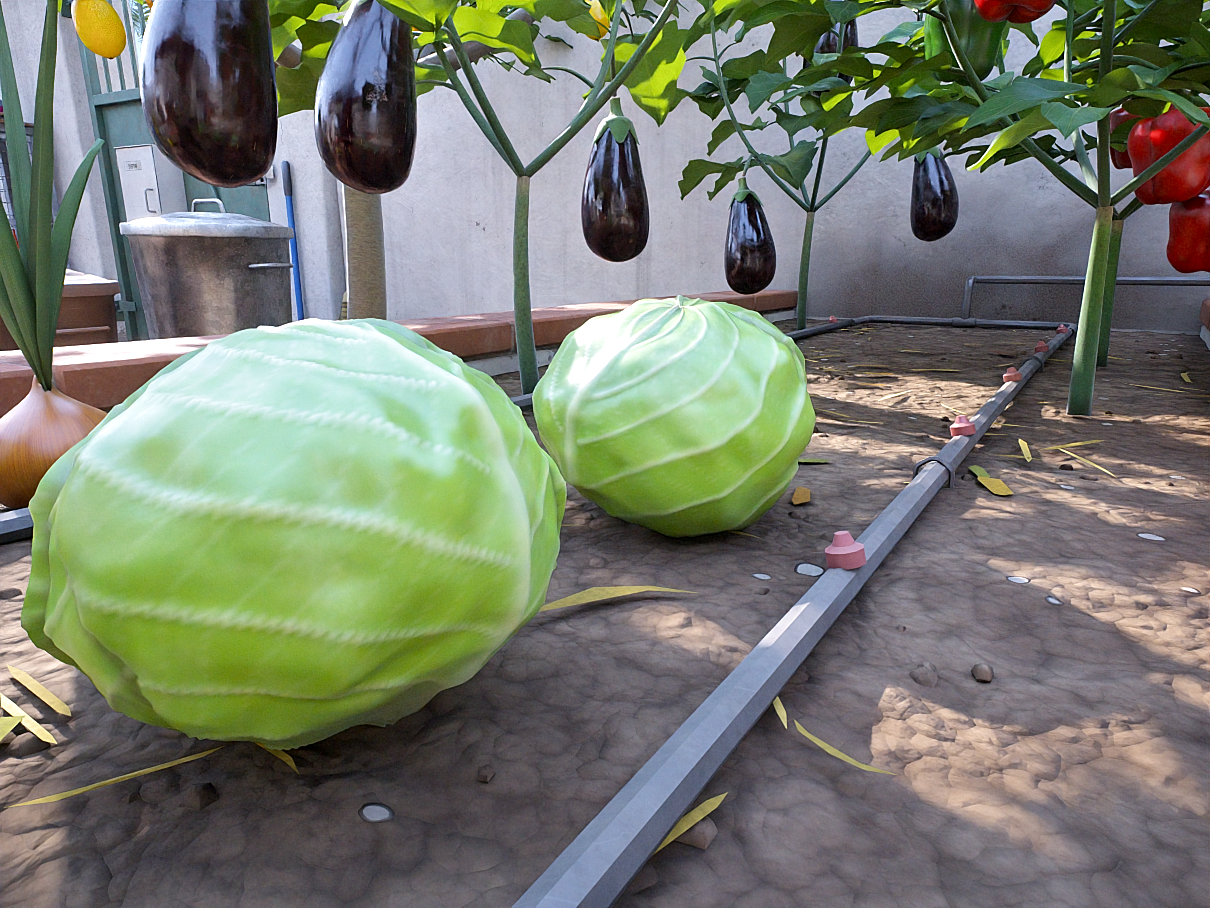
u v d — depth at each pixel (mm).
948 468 502
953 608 341
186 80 497
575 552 403
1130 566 379
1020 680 290
